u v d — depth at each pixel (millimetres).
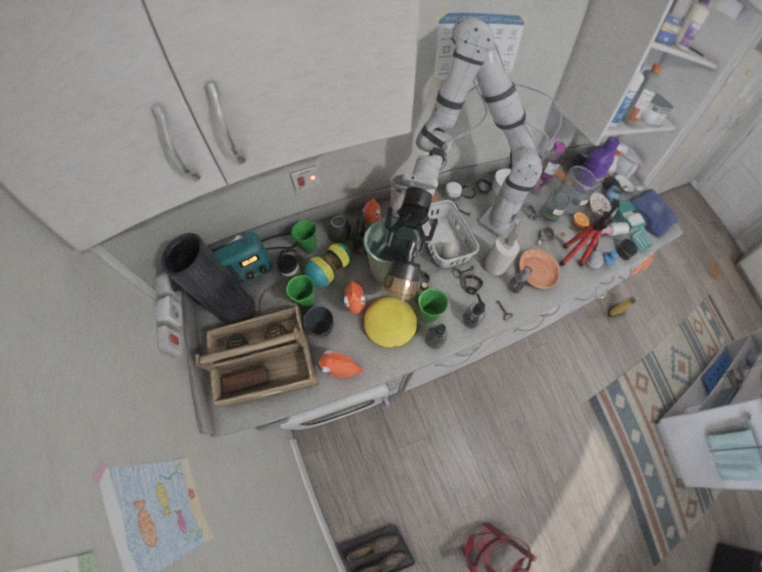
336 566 1157
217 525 568
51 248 371
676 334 1770
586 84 785
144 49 240
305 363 860
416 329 915
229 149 427
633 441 1449
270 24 289
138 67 255
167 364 693
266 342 752
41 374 288
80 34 179
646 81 696
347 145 516
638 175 1265
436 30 631
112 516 301
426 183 722
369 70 400
